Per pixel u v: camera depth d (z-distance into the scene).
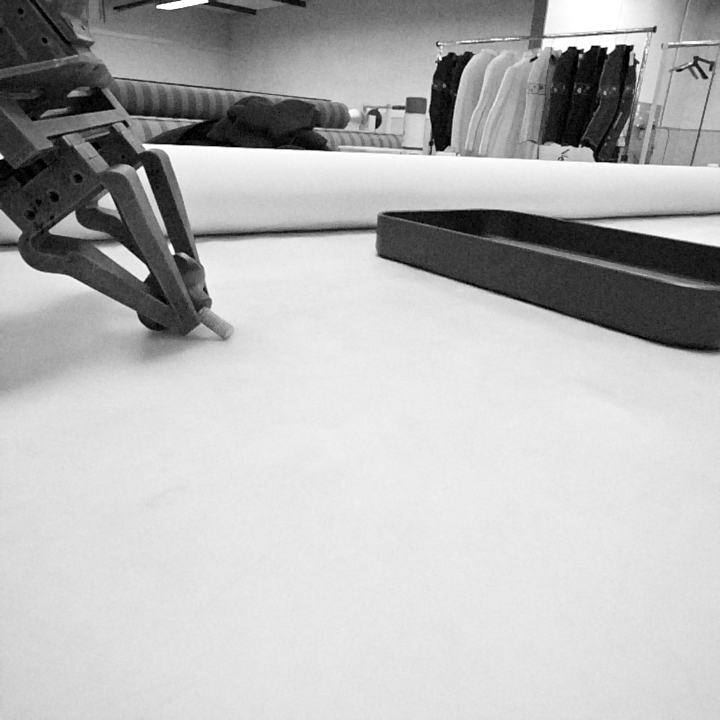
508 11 9.039
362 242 0.579
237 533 0.157
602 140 3.561
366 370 0.269
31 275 0.388
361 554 0.152
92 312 0.324
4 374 0.241
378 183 0.614
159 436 0.202
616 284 0.342
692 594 0.145
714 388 0.274
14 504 0.162
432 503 0.175
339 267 0.468
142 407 0.221
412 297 0.395
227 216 0.536
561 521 0.170
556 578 0.148
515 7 8.947
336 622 0.130
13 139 0.196
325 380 0.256
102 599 0.132
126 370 0.253
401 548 0.155
